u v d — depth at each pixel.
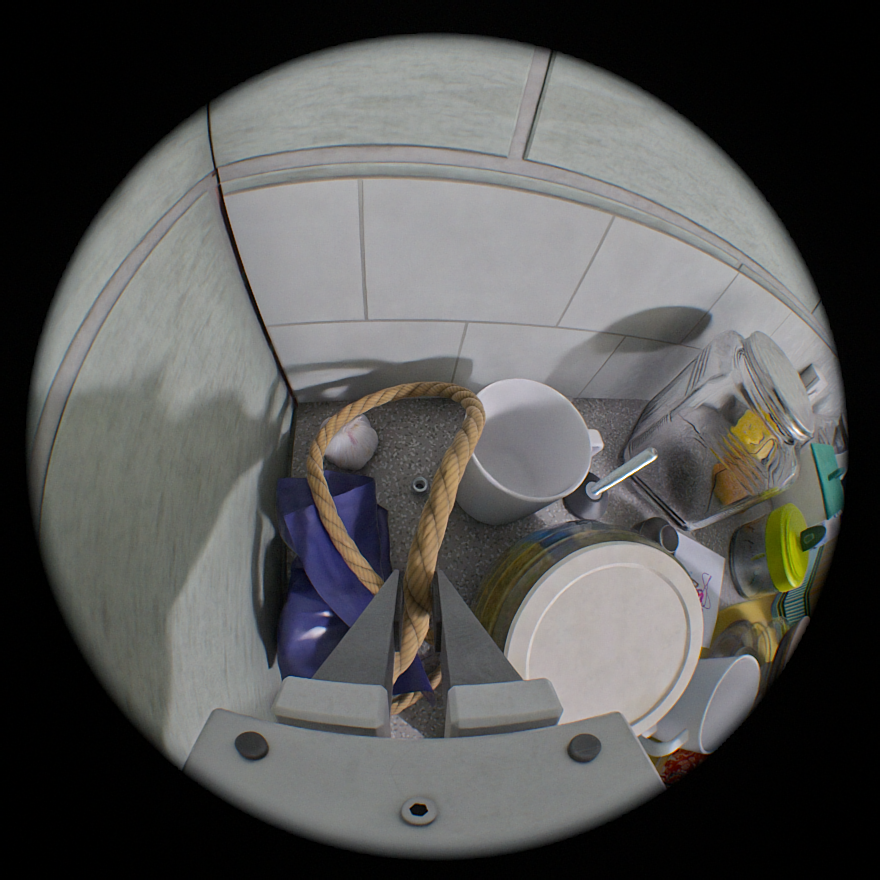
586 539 0.153
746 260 0.170
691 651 0.118
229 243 0.151
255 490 0.202
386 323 0.227
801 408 0.145
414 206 0.149
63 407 0.051
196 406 0.131
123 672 0.054
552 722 0.052
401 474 0.285
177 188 0.082
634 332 0.252
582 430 0.214
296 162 0.121
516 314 0.230
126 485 0.081
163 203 0.077
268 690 0.166
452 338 0.248
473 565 0.257
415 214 0.153
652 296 0.212
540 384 0.223
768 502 0.326
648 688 0.117
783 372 0.159
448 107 0.103
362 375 0.278
